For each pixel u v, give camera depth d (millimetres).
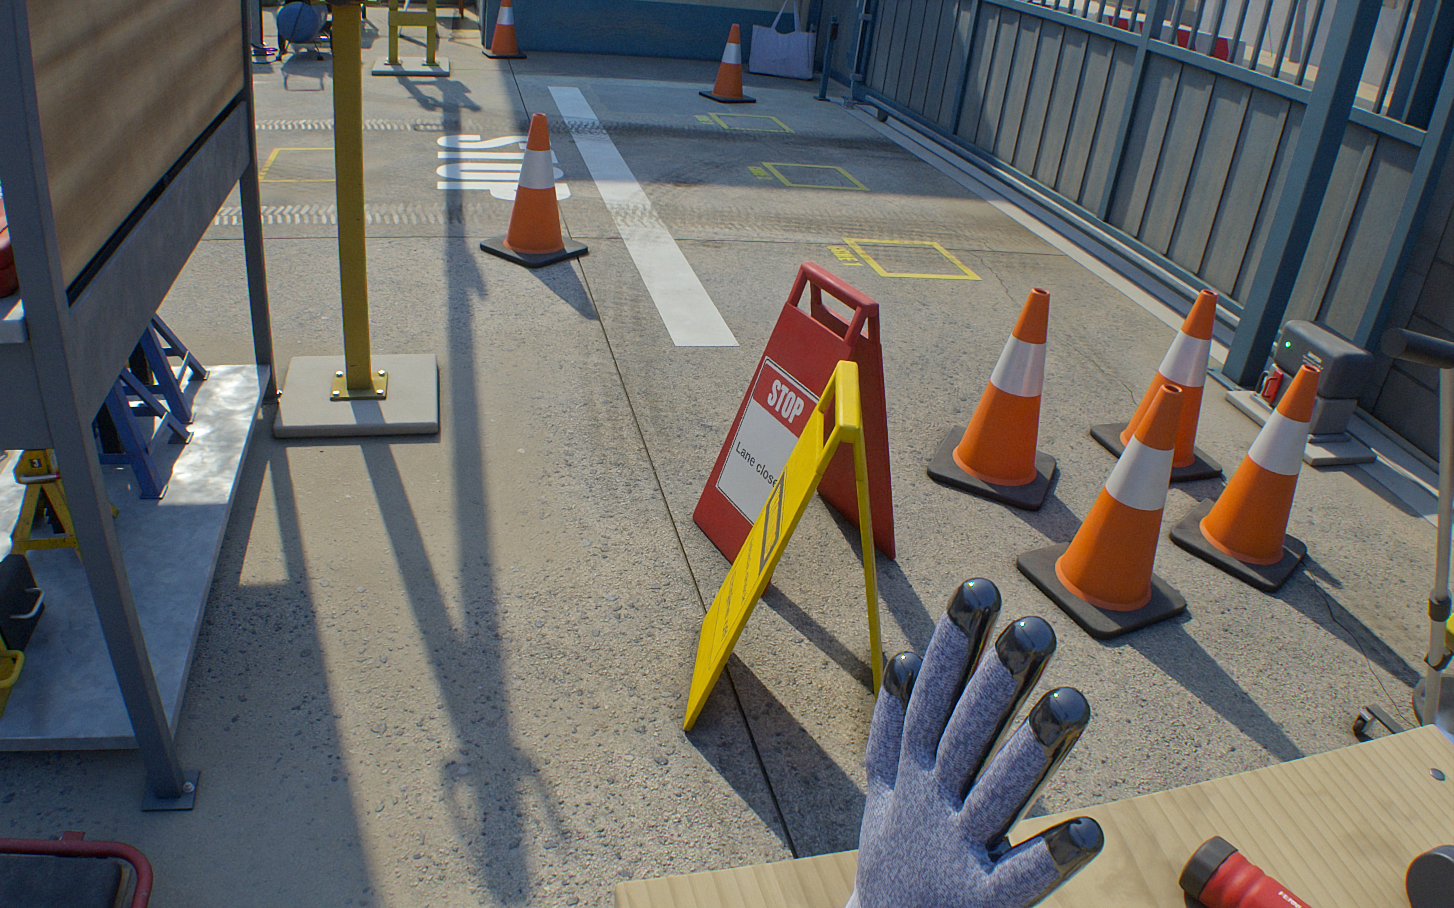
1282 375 2992
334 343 2807
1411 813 580
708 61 8030
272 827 1394
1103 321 3662
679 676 1794
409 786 1502
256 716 1579
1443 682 1821
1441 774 611
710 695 1760
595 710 1697
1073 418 2898
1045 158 4729
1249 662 1974
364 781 1497
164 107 1450
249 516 2053
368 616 1832
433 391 2545
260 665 1682
